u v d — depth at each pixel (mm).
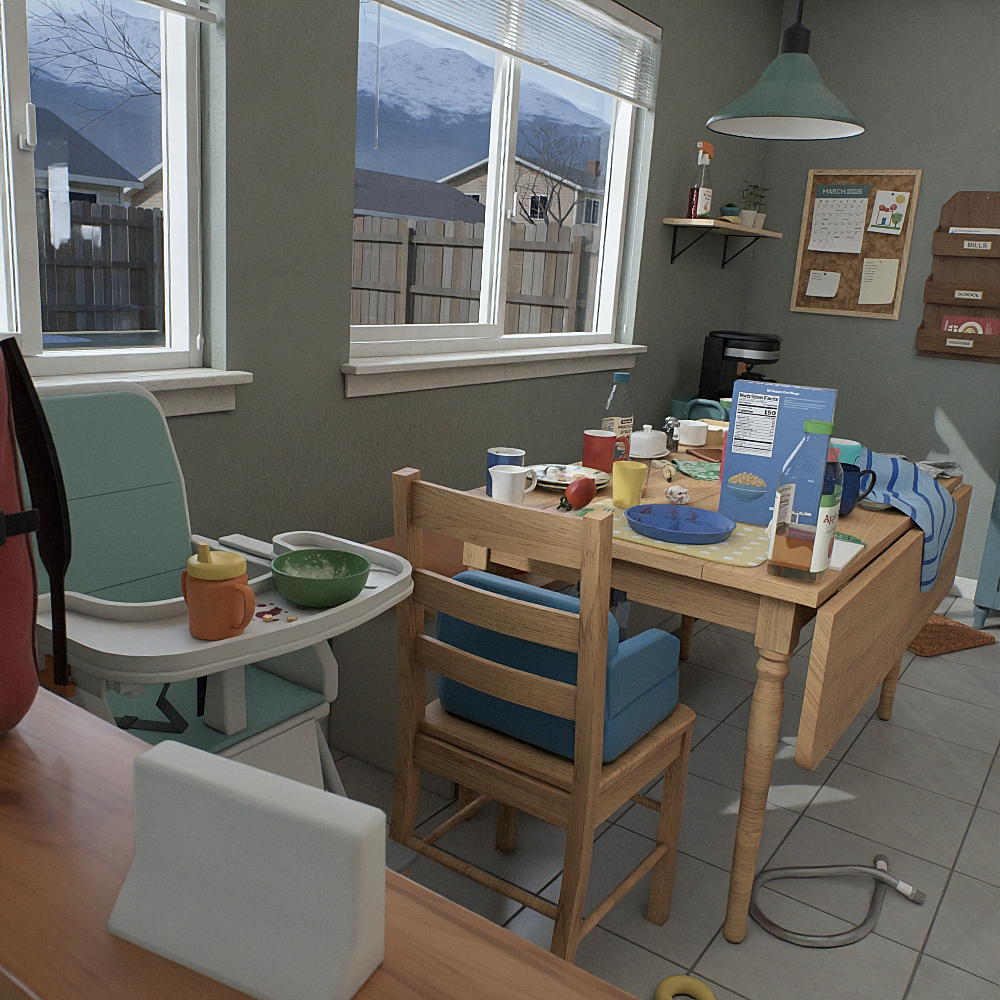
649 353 3619
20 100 1604
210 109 1874
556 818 1512
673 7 3258
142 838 443
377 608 1268
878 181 3946
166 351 1935
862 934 1851
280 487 2163
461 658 1543
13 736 602
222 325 1956
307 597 1226
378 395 2380
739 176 4012
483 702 1629
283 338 2085
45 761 576
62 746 595
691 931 1849
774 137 2290
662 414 3825
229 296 1943
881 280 4000
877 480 2364
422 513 1513
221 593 1108
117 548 1451
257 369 2041
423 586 1558
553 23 2755
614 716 1529
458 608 1513
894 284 3974
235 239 1928
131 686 1055
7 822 514
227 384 1919
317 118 2046
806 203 4116
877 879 2023
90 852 494
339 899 399
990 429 3868
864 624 1757
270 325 2047
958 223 3803
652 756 1659
